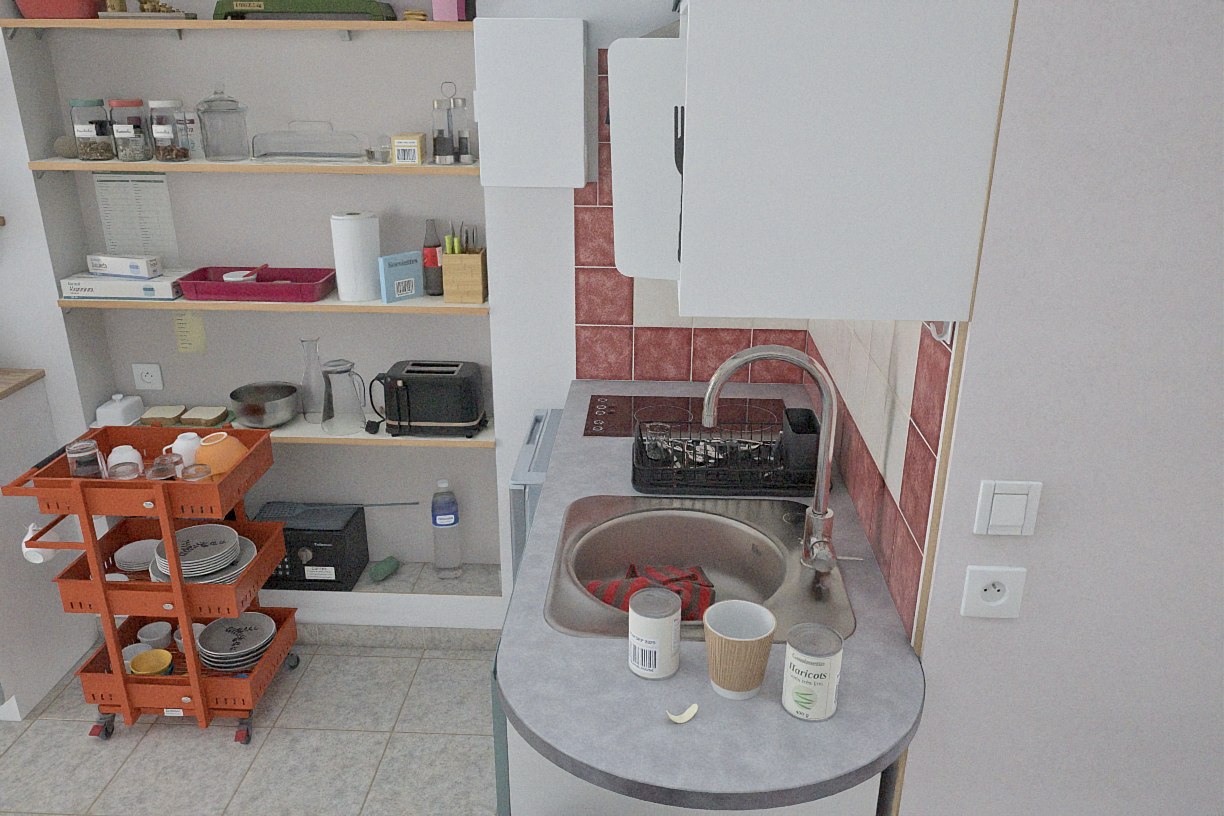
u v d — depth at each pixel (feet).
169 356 9.312
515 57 7.177
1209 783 4.864
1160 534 4.368
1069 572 4.460
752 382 8.488
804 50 3.700
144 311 9.155
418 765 8.119
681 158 4.200
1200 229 3.865
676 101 4.087
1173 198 3.826
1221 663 4.602
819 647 4.203
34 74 8.124
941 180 3.854
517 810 5.253
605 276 8.199
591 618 5.006
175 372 9.371
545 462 7.434
